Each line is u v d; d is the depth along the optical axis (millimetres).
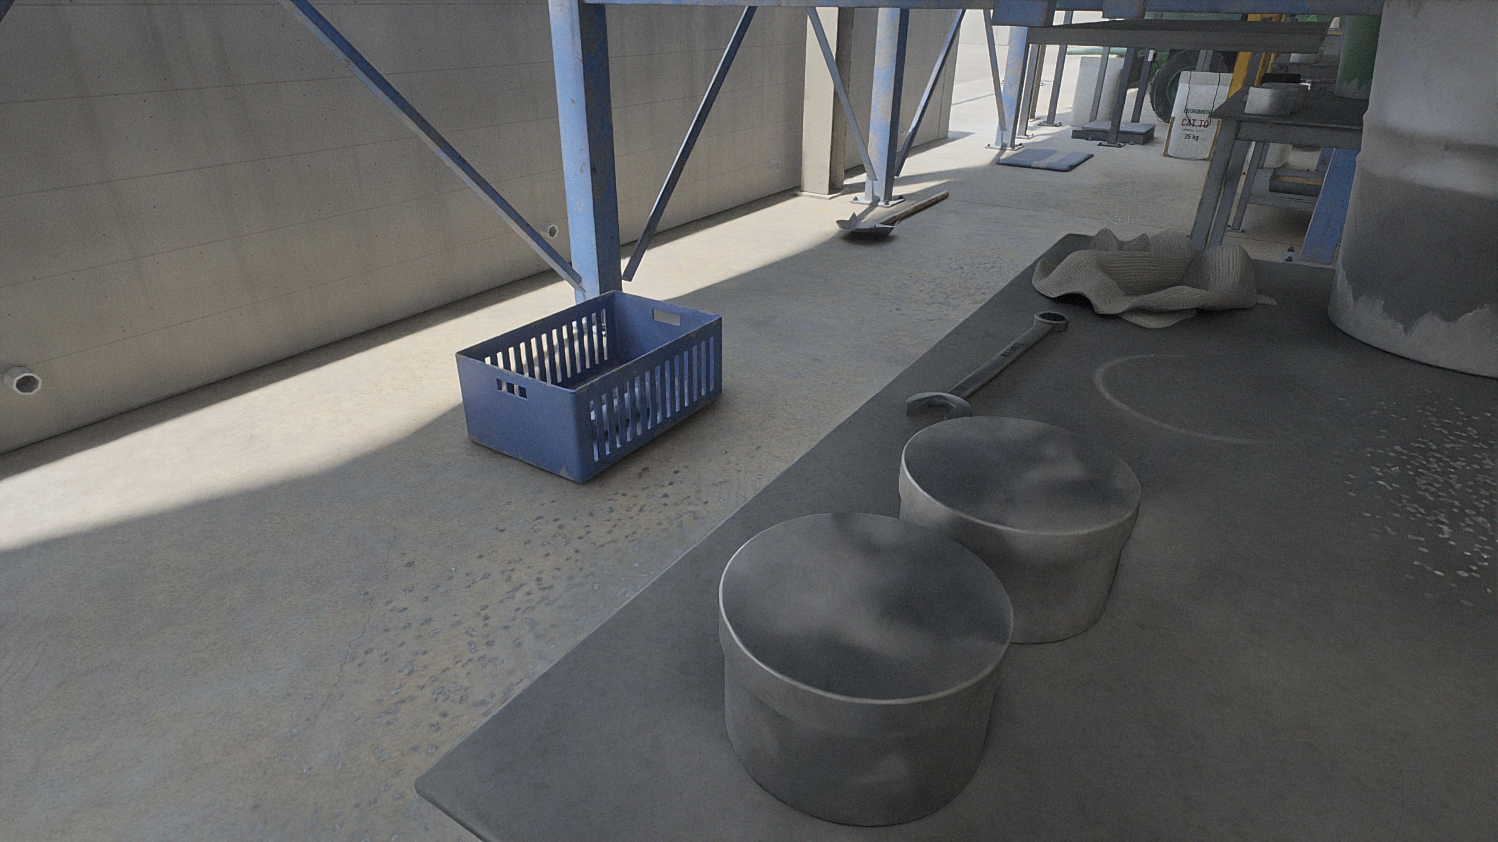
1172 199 4804
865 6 1969
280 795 1189
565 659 350
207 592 1589
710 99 3011
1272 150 5686
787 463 2047
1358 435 537
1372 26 2306
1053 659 352
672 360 2117
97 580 1619
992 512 341
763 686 266
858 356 2662
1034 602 348
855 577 302
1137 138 6623
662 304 2370
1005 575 344
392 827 1145
